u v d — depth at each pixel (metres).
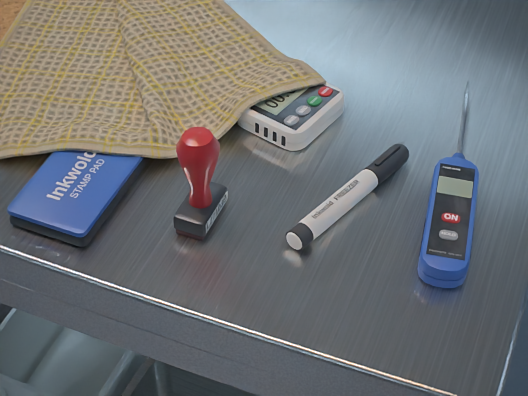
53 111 0.790
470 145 0.767
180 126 0.774
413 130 0.780
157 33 0.860
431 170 0.744
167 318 0.648
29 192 0.697
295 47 0.867
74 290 0.671
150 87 0.794
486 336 0.622
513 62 0.856
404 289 0.653
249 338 0.626
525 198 0.721
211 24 0.889
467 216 0.677
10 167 0.742
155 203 0.713
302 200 0.717
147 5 0.898
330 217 0.686
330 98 0.777
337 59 0.854
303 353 0.614
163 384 1.301
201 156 0.642
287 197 0.720
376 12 0.914
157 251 0.677
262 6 0.919
